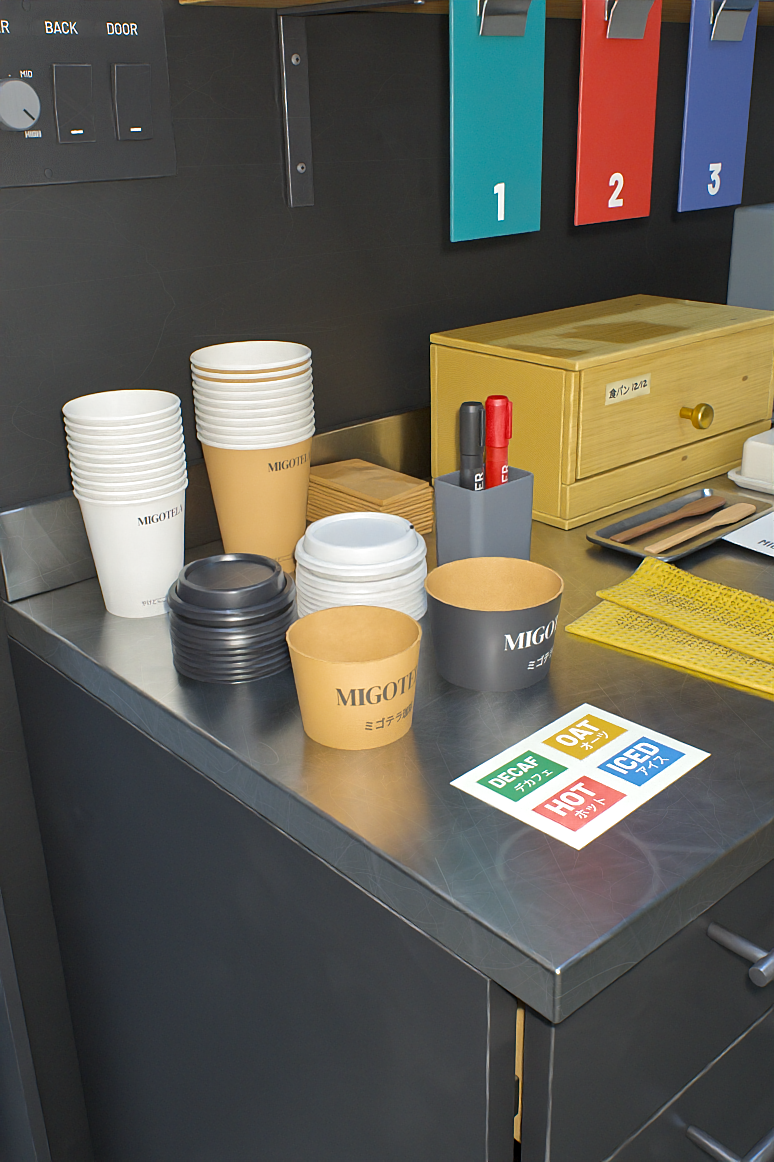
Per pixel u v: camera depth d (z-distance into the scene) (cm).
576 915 51.4
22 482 85.1
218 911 72.0
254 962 70.1
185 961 78.3
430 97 100.7
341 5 82.8
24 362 82.7
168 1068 86.5
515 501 86.1
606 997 55.7
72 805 86.7
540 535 95.9
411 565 78.8
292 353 88.3
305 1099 69.9
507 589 76.3
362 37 94.3
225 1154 82.5
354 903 59.1
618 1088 59.3
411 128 100.3
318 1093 68.4
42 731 87.2
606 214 84.7
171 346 90.3
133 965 86.2
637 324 105.0
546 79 109.4
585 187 82.3
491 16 71.6
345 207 97.9
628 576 87.3
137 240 86.0
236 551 88.4
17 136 77.2
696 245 132.5
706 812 58.5
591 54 79.1
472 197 75.3
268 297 95.1
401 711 65.2
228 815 67.3
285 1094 71.9
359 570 77.3
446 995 55.0
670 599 81.7
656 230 126.8
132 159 83.1
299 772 62.9
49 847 93.4
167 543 80.9
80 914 92.2
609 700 69.6
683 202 90.4
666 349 98.6
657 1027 60.3
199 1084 82.6
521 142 76.9
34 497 86.1
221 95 87.3
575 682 71.8
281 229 94.2
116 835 81.6
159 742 72.1
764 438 105.3
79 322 84.7
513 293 114.4
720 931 60.6
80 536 87.8
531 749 64.5
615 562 90.0
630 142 84.2
